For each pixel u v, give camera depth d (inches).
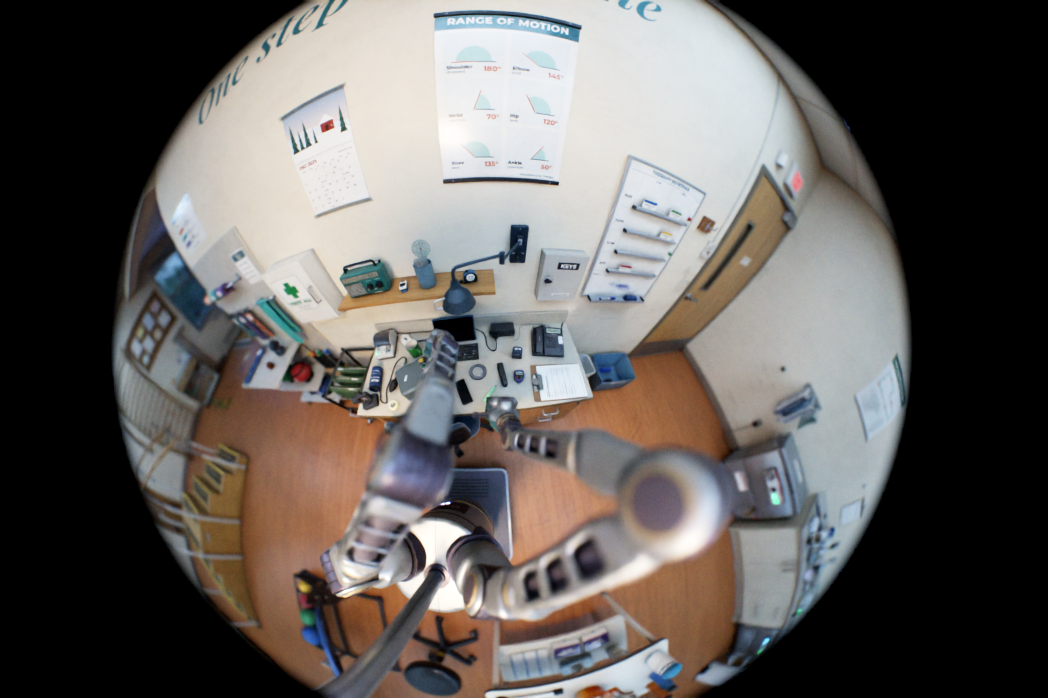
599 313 50.93
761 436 36.75
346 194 18.12
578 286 37.91
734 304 52.25
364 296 29.30
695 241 31.17
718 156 14.40
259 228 14.59
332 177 15.27
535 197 24.83
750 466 30.75
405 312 41.01
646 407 64.88
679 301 49.20
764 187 14.59
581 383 39.39
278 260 21.05
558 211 27.00
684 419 60.88
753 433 40.80
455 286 23.09
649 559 3.36
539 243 31.90
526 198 24.87
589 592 3.85
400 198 21.48
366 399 31.04
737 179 16.45
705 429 57.21
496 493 38.83
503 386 38.10
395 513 7.35
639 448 6.93
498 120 15.09
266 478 31.27
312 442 46.42
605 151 18.60
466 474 41.20
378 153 15.31
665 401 66.36
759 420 39.12
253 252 16.87
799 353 24.61
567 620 21.04
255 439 38.20
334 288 29.80
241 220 11.20
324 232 21.38
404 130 13.93
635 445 7.81
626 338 65.16
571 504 44.91
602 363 74.43
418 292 30.07
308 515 30.36
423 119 13.41
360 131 11.99
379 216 22.74
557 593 4.68
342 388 37.96
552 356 43.20
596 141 17.49
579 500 45.58
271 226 15.76
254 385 27.46
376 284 27.39
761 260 33.18
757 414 40.61
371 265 26.57
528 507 44.50
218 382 44.16
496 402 25.95
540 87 11.57
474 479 40.56
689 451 4.58
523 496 46.51
